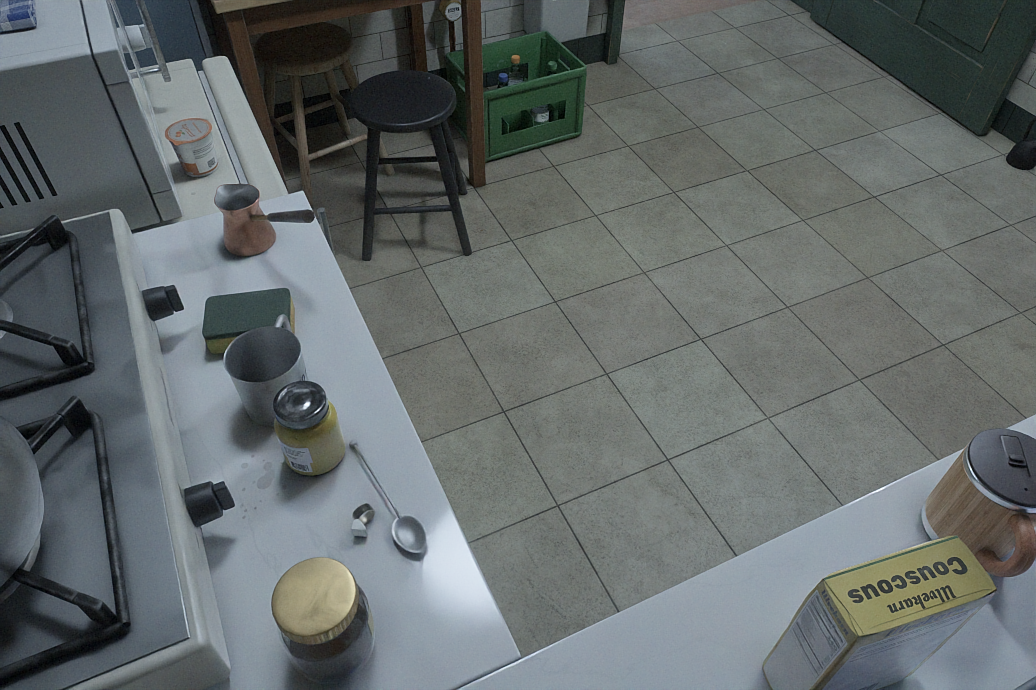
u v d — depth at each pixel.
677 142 2.798
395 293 2.254
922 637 0.545
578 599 1.637
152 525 0.636
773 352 2.117
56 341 0.725
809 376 2.061
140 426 0.703
